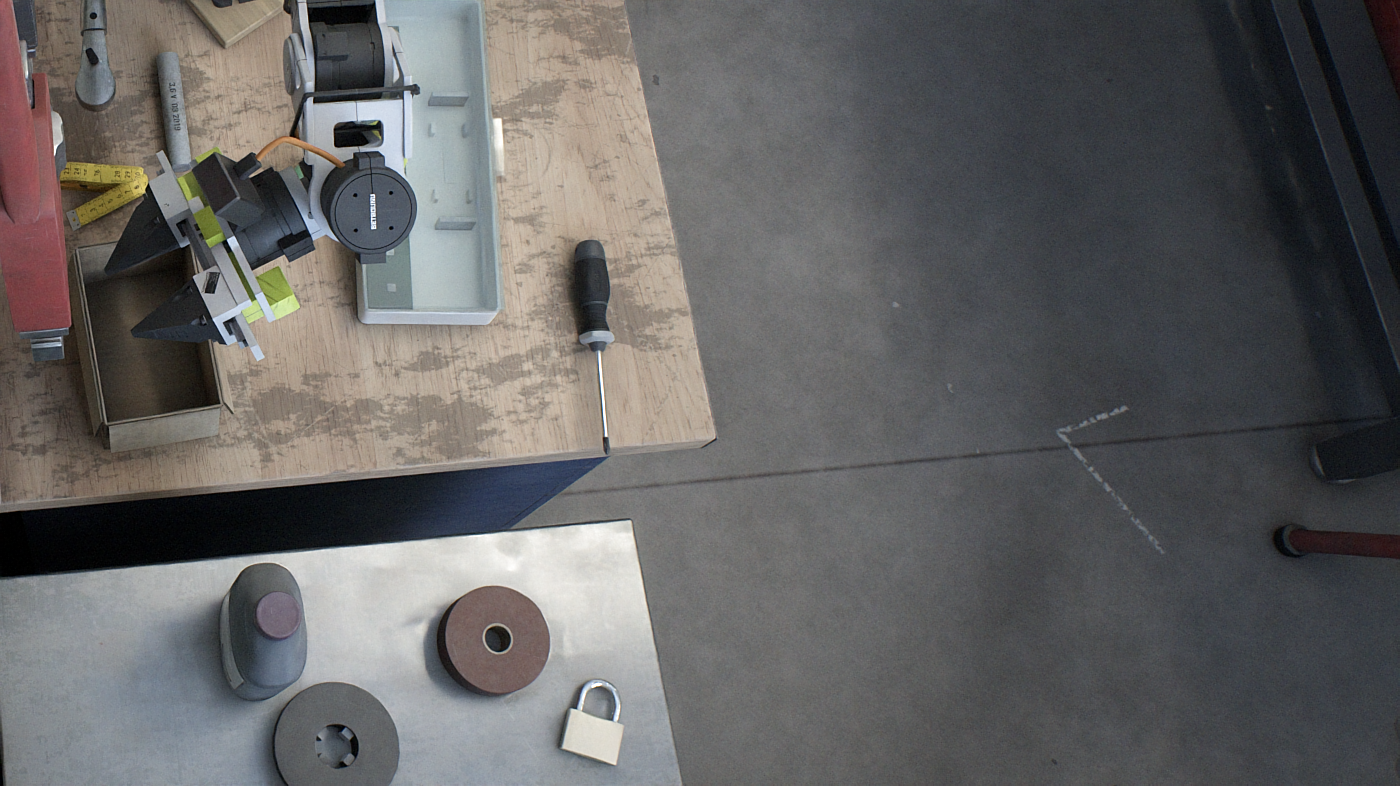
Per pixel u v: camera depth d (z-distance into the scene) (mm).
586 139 1633
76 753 1494
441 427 1544
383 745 1452
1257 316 2515
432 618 1530
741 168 2591
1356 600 2384
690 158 2597
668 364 1562
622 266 1592
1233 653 2362
